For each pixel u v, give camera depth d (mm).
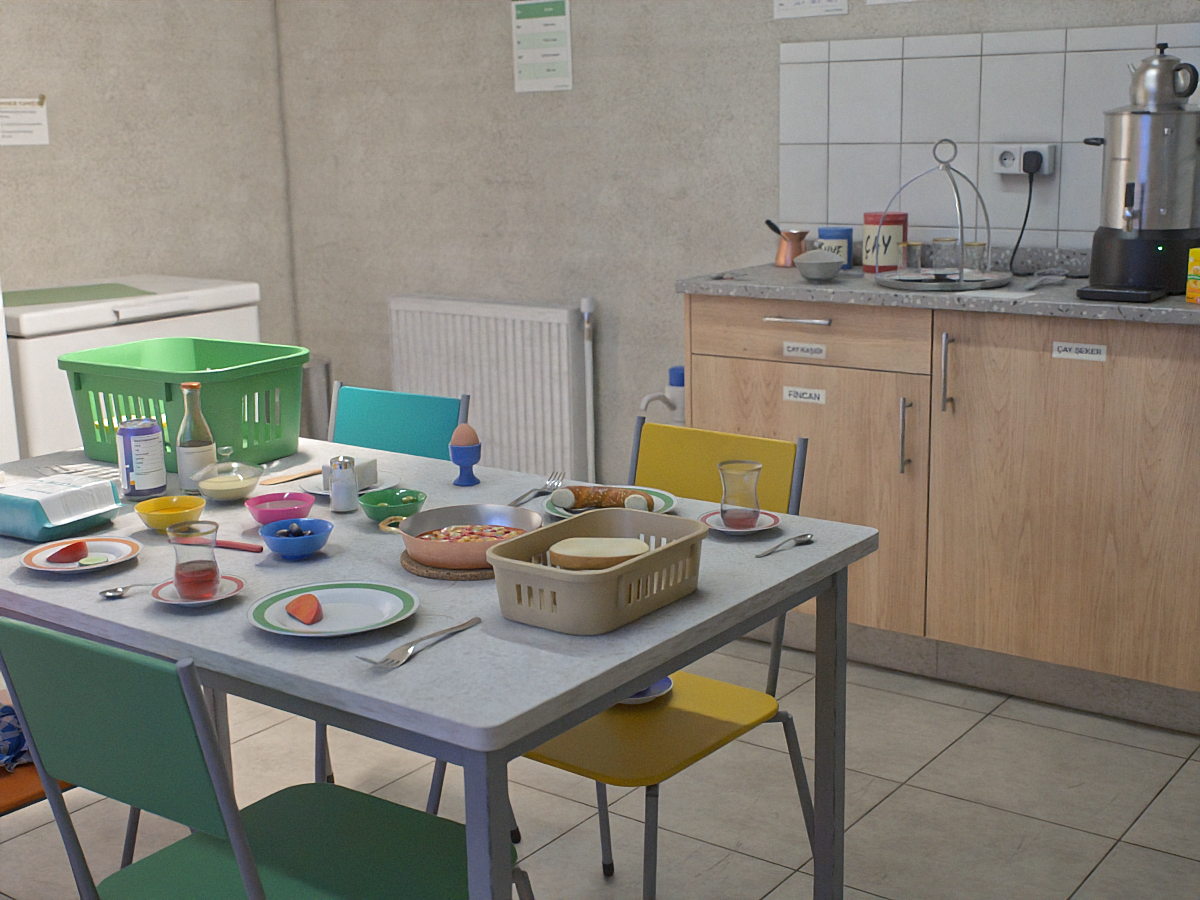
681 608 1712
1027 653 3287
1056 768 3029
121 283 4294
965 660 3457
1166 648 3101
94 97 4440
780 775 3027
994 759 3077
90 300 3906
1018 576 3265
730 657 3680
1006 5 3514
